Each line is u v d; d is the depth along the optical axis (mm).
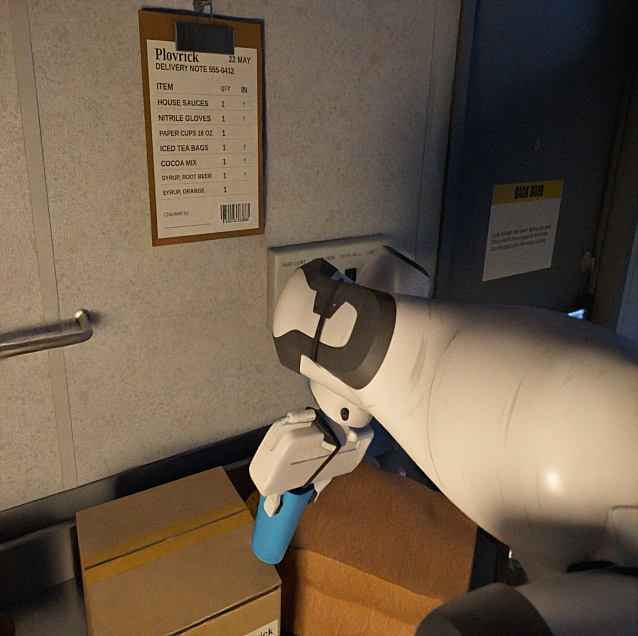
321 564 910
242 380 1199
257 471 642
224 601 742
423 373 330
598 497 218
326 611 943
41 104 860
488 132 1569
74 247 940
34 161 872
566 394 227
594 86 1786
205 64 953
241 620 755
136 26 906
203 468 1194
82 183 922
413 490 1058
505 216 1704
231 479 1201
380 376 361
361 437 725
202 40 933
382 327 364
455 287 1660
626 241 1935
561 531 226
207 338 1125
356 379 374
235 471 1202
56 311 948
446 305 357
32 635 945
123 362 1040
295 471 663
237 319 1153
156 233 973
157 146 939
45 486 1018
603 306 2038
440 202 1393
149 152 935
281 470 637
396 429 357
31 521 1014
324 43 1102
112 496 1091
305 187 1163
